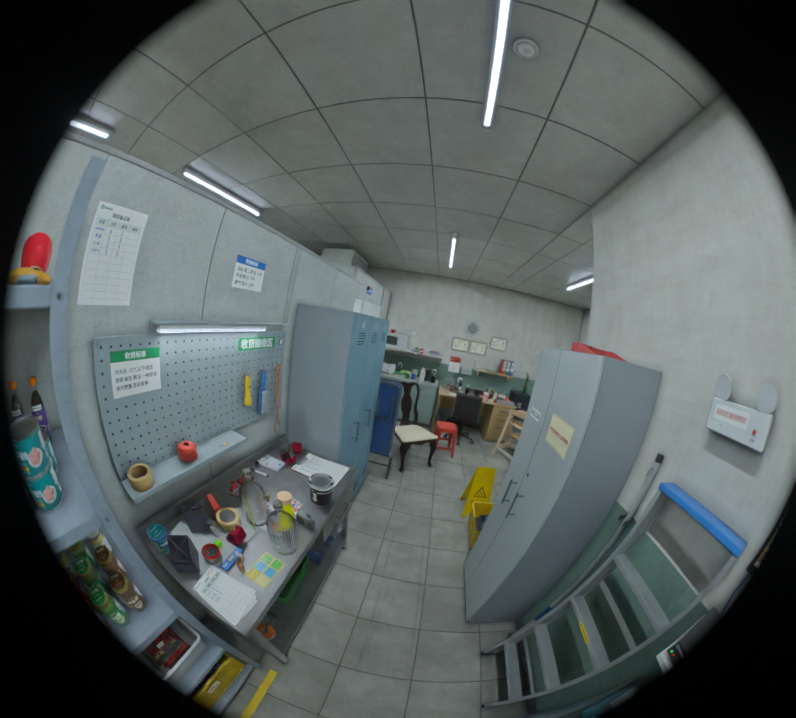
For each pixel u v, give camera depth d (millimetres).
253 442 1125
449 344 4585
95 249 174
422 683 338
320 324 1396
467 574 1166
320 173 1454
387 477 2513
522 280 3510
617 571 399
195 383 685
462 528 1821
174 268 515
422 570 1294
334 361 1401
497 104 631
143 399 431
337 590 984
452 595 1056
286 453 1227
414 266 4148
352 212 2197
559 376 918
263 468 1074
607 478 641
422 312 4606
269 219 2406
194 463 582
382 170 1402
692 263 395
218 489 770
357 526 1679
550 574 701
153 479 381
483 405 4553
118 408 320
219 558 422
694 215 318
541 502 758
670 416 491
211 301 738
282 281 1201
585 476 656
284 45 268
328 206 2073
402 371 4588
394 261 4025
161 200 355
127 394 362
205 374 739
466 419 3670
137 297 386
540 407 1045
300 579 853
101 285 232
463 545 1594
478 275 3892
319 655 444
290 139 994
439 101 695
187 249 548
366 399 1916
